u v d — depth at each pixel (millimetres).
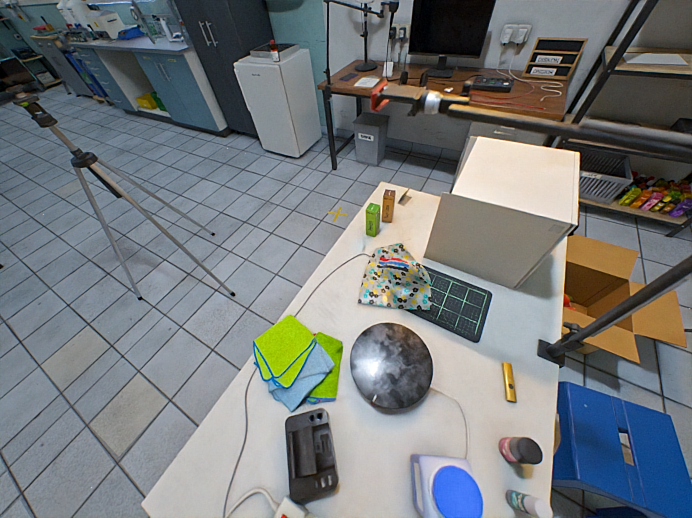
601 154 1789
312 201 2208
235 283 1731
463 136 2217
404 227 917
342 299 756
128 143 3273
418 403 574
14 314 1730
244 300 1641
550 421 532
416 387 559
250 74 2144
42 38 3856
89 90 4350
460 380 595
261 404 600
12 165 3178
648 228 1717
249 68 2106
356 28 2036
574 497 963
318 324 713
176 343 1496
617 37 1423
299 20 2208
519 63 1704
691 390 1137
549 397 559
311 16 2137
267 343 686
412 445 528
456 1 1496
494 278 733
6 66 835
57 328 1631
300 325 705
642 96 1533
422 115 2263
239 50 2217
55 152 3303
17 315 1723
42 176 2926
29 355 1529
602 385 1180
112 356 1480
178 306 1656
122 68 3408
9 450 1224
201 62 2542
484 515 456
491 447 514
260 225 2074
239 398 612
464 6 1494
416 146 2503
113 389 1362
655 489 652
